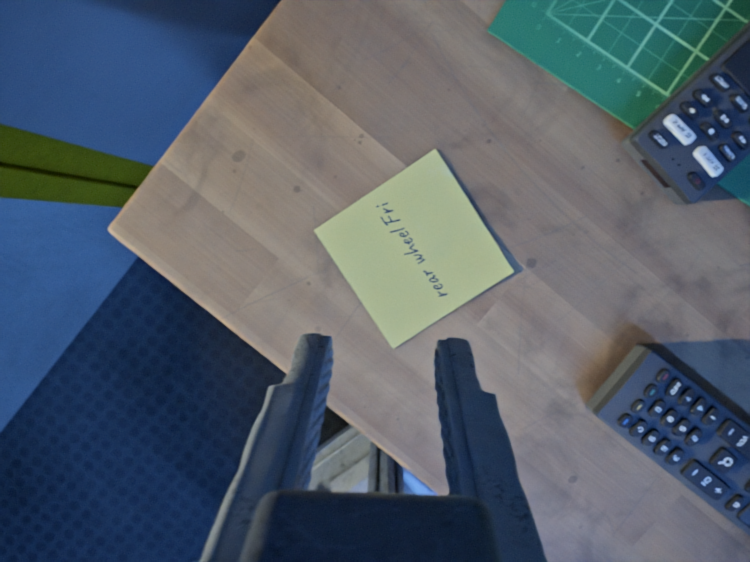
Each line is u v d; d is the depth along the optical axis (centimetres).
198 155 29.3
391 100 28.9
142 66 72.1
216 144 29.2
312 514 6.9
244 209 29.6
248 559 6.3
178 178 29.4
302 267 29.9
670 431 28.7
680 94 26.7
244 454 12.6
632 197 29.3
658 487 31.1
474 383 15.7
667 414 28.4
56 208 119.2
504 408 30.7
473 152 29.1
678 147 26.7
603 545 31.5
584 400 30.6
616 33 28.1
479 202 29.4
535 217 29.5
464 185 29.3
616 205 29.4
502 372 30.4
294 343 30.4
